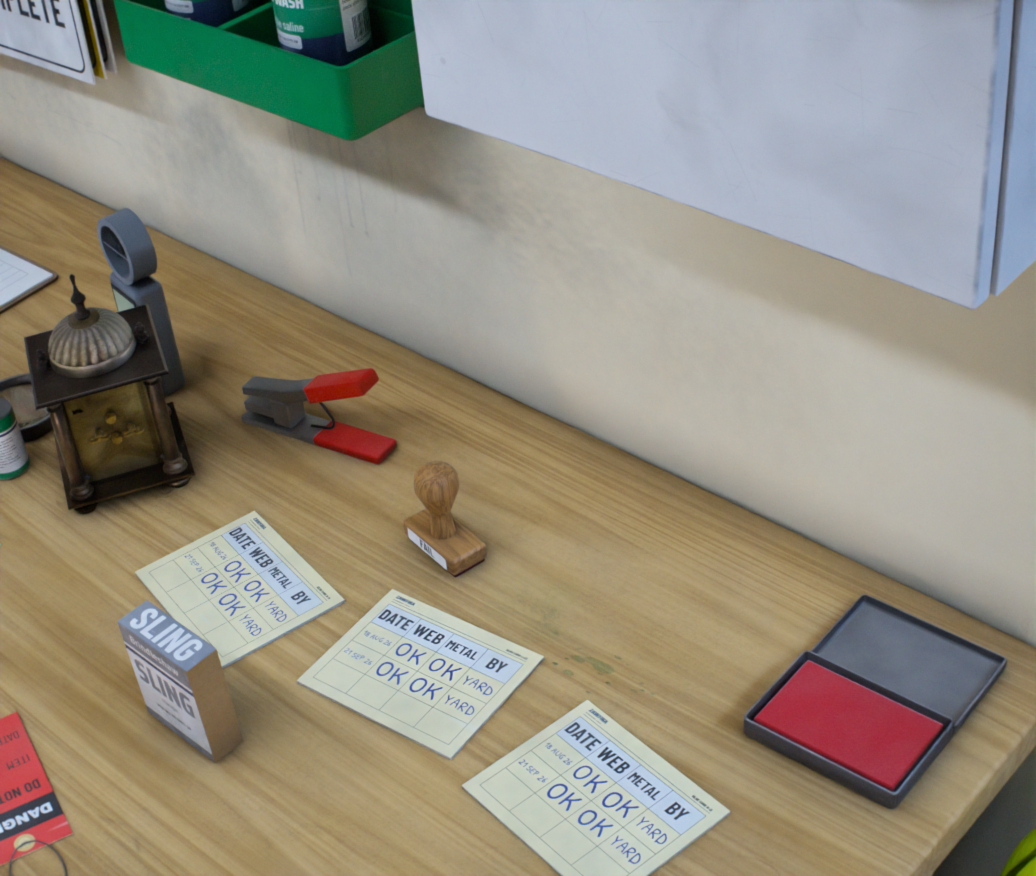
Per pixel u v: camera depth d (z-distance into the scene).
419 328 1.332
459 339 1.301
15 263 1.518
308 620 1.102
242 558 1.157
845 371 1.023
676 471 1.196
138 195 1.551
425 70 0.913
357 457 1.238
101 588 1.147
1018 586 1.011
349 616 1.104
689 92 0.783
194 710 0.980
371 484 1.214
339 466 1.235
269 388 1.258
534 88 0.859
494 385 1.300
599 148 0.848
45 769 1.012
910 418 1.004
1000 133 0.682
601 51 0.810
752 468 1.134
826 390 1.043
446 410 1.279
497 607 1.098
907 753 0.946
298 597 1.120
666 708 1.012
